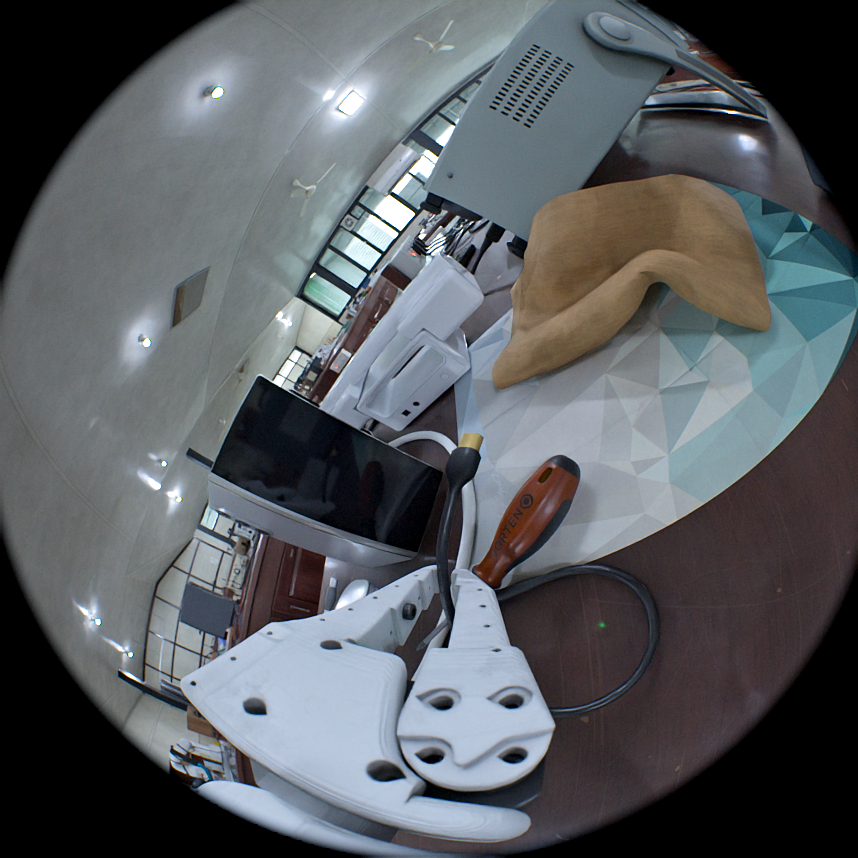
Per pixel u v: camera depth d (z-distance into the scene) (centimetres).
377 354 27.0
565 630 8.8
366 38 87.2
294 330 1173.0
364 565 22.6
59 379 61.2
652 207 10.0
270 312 567.7
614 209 11.4
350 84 161.1
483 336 28.4
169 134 50.4
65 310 49.7
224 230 223.3
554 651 8.4
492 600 6.8
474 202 22.6
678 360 10.4
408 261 71.2
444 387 28.1
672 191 8.1
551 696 6.9
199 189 130.6
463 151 18.5
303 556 111.0
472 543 15.7
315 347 1337.0
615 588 8.3
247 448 14.2
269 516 15.2
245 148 140.8
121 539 203.5
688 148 11.3
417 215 513.3
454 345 26.3
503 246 37.6
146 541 303.3
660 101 13.6
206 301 292.0
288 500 15.1
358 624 5.7
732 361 7.6
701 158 9.8
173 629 340.8
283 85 96.6
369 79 169.3
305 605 96.2
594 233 12.7
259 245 333.8
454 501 9.7
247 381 795.9
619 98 9.9
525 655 9.2
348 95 180.5
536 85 11.6
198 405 471.5
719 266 8.0
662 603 6.3
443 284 20.8
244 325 484.5
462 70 236.7
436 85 256.7
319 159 273.5
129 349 158.0
